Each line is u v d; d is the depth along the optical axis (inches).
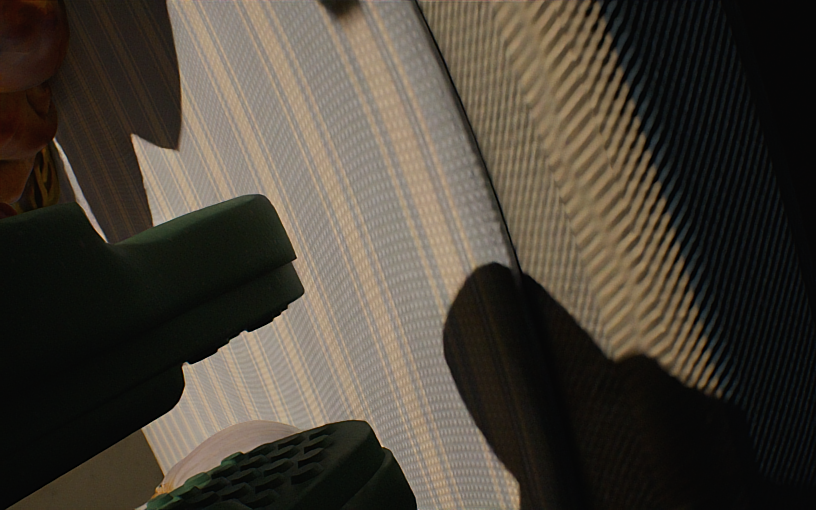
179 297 2.65
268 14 4.76
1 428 1.99
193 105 6.43
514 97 3.41
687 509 3.61
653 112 3.24
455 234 4.08
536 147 3.42
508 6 3.24
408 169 4.19
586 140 3.27
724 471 3.51
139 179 8.71
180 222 2.86
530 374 4.03
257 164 5.84
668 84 3.28
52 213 2.35
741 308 3.46
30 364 2.09
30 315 2.14
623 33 3.19
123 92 7.94
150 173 8.25
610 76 3.20
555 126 3.32
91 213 11.79
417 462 5.66
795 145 32.44
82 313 2.28
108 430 2.29
